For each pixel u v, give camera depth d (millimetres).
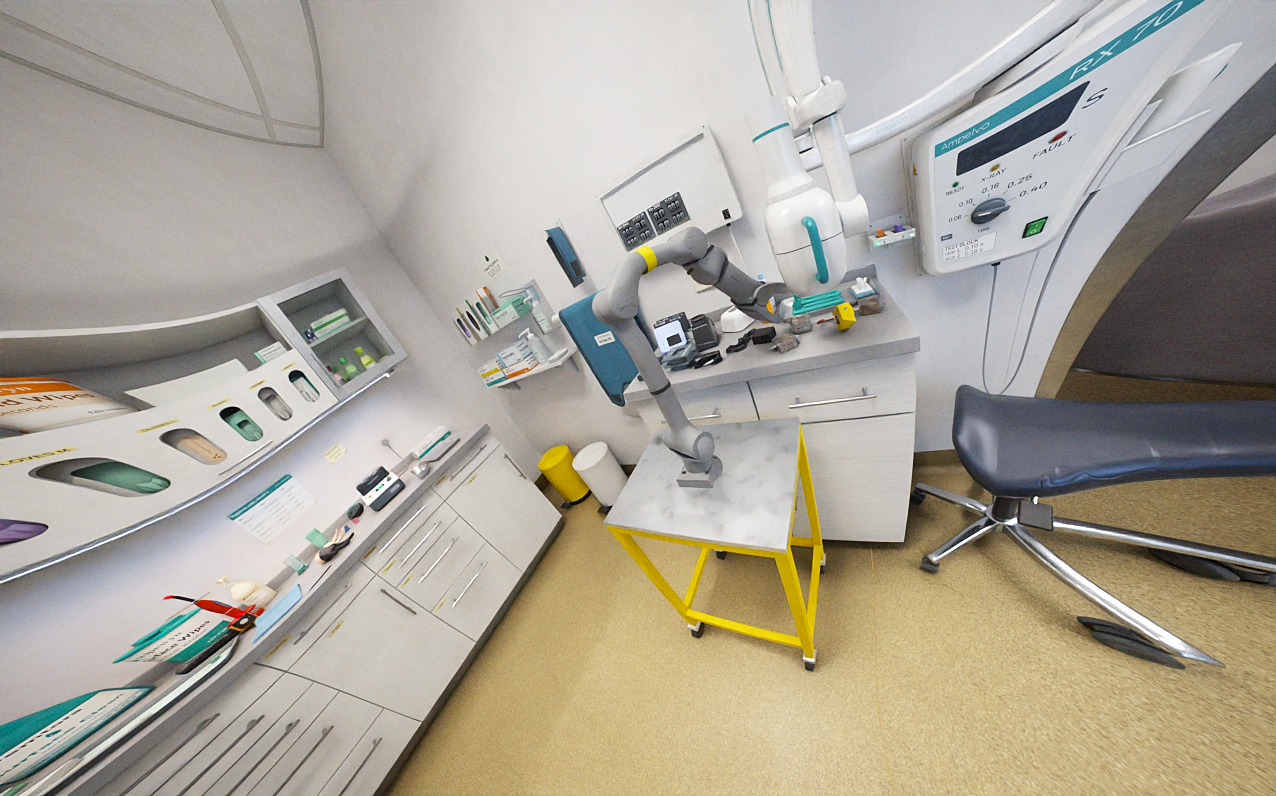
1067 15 430
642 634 1171
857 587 921
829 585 979
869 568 946
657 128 827
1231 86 478
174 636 872
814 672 789
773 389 777
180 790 707
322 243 1428
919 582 818
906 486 753
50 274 902
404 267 1798
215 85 1058
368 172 1406
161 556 939
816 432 794
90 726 819
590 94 825
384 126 1179
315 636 888
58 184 942
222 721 735
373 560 1101
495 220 1296
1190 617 595
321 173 1416
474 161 1140
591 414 1882
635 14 646
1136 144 470
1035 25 434
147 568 923
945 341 811
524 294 1464
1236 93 480
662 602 1253
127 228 983
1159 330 689
